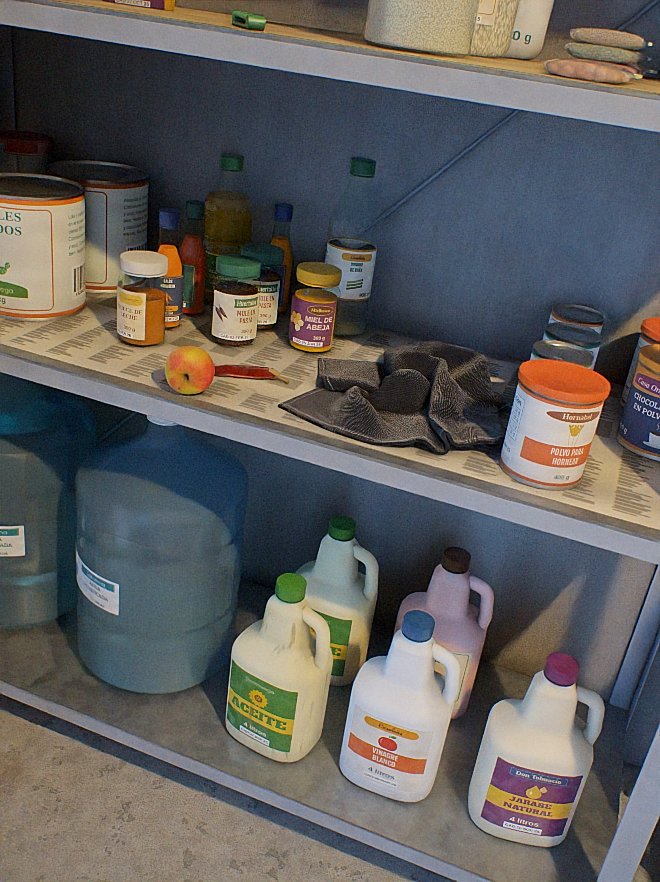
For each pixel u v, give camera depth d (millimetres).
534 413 944
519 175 1245
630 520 935
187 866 1279
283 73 1308
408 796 1271
